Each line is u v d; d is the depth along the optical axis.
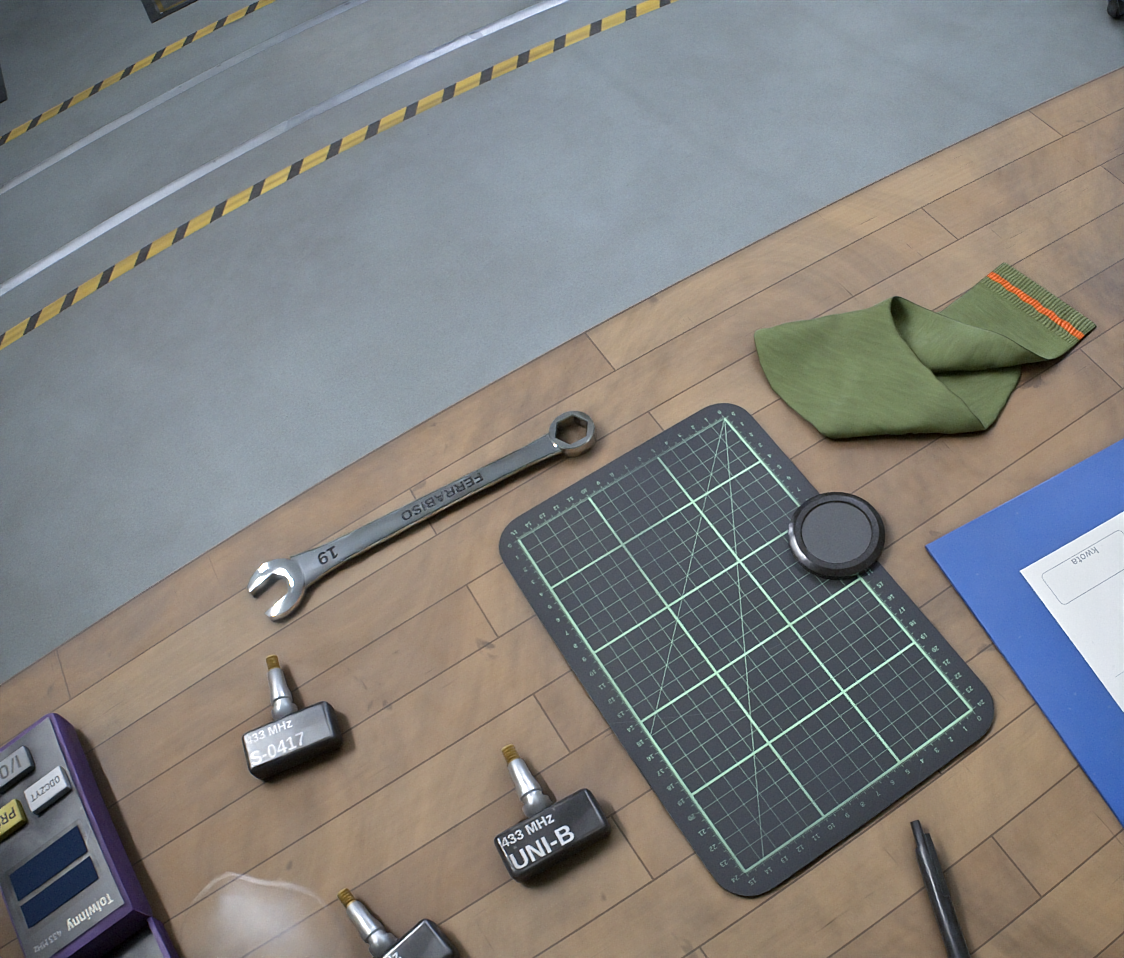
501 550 0.628
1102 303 0.720
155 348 1.940
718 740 0.563
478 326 1.922
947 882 0.522
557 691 0.583
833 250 0.751
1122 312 0.715
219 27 2.575
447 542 0.635
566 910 0.520
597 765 0.560
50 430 1.845
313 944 0.509
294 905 0.520
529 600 0.610
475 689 0.585
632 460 0.658
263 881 0.526
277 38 2.501
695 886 0.525
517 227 2.056
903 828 0.538
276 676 0.577
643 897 0.523
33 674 0.592
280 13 2.582
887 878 0.525
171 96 2.410
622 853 0.535
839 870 0.528
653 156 2.153
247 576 0.626
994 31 2.376
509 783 0.556
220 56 2.493
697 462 0.656
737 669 0.584
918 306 0.708
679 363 0.700
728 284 0.736
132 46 2.576
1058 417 0.670
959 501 0.639
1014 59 2.314
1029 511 0.631
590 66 2.336
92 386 1.898
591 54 2.363
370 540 0.629
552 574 0.618
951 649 0.586
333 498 0.654
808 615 0.600
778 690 0.577
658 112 2.232
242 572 0.628
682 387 0.690
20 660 1.584
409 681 0.588
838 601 0.604
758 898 0.521
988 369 0.688
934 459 0.655
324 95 2.347
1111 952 0.498
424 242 2.048
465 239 2.046
